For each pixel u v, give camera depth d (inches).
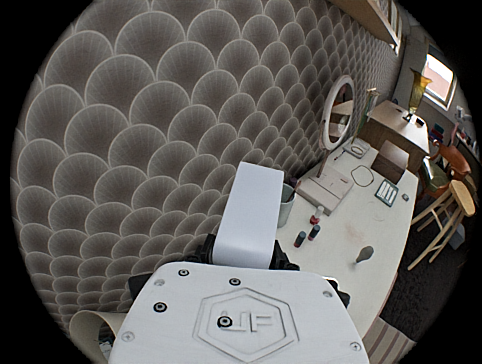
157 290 2.75
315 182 23.85
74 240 7.91
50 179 5.60
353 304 13.57
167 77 7.66
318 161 30.83
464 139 58.34
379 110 41.64
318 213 18.92
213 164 13.46
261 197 6.80
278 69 12.30
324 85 18.19
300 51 12.59
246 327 2.23
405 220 20.78
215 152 12.92
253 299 2.89
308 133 21.84
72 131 5.66
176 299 2.60
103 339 13.47
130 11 4.41
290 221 20.65
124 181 9.03
